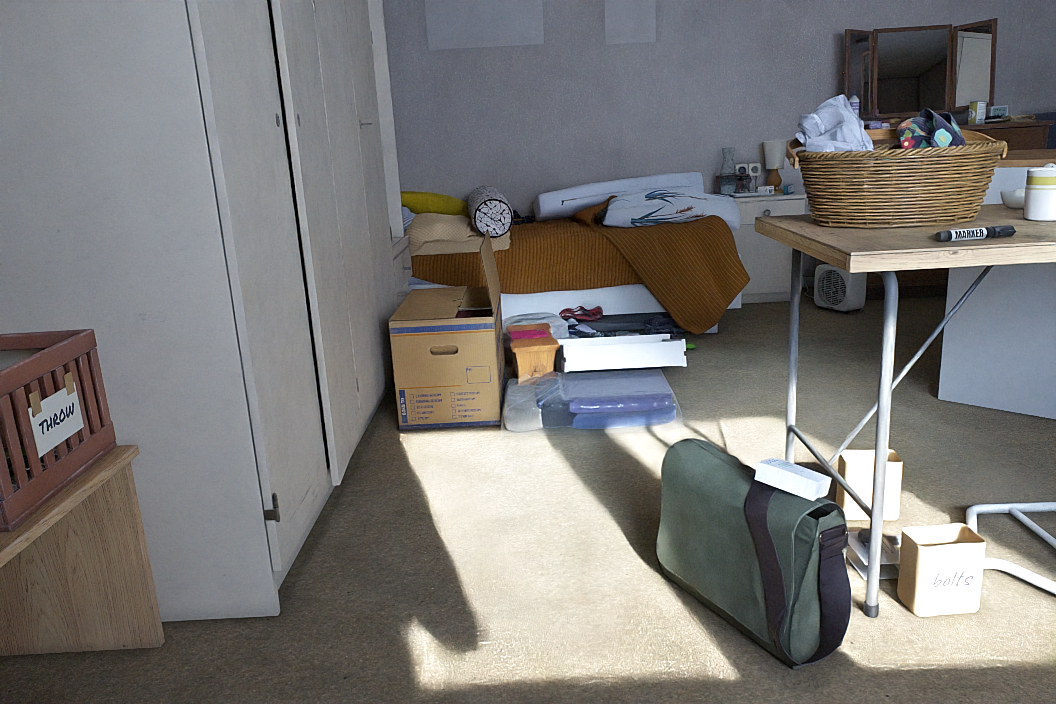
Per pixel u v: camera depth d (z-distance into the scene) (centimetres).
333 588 179.1
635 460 239.0
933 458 229.8
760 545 145.2
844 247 142.8
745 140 448.9
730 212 374.0
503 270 366.9
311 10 212.7
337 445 207.8
